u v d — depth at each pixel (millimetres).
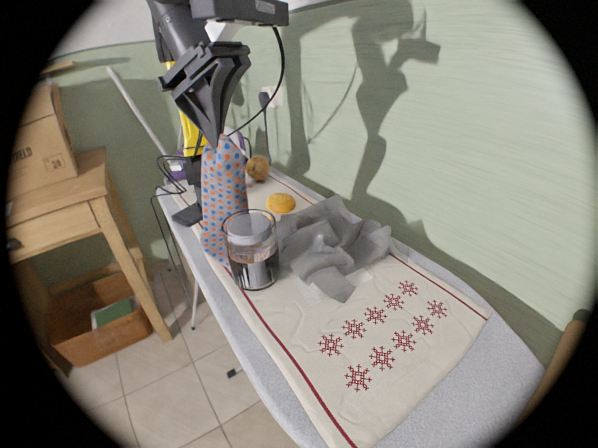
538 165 356
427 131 491
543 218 371
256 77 949
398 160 569
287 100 837
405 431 251
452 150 463
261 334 360
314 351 338
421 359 322
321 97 702
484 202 444
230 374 1101
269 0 251
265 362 326
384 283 440
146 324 1237
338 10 555
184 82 294
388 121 556
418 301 405
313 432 255
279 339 353
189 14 264
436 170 503
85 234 853
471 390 283
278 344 347
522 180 382
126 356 1168
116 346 1164
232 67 278
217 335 1297
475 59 378
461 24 373
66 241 820
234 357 1197
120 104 1182
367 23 510
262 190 751
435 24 405
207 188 391
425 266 474
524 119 352
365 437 248
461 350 329
